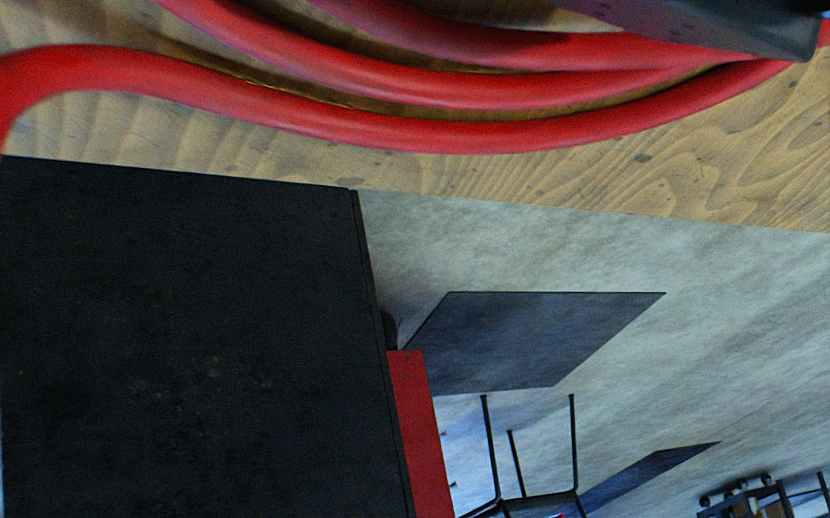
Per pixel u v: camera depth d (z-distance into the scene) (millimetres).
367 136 363
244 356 1466
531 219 2270
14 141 323
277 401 1471
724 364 4254
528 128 403
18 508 1192
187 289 1451
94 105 319
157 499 1301
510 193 469
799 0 251
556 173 464
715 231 2711
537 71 380
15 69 256
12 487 1197
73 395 1286
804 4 251
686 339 3676
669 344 3668
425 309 2587
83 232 1385
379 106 369
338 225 1679
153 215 1465
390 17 305
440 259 2321
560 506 3747
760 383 4886
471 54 330
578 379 3733
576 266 2634
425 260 2300
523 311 2822
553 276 2650
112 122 330
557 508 3772
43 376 1272
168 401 1364
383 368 1621
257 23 295
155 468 1316
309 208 1654
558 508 3780
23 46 286
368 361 1605
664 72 384
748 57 368
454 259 2346
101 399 1307
